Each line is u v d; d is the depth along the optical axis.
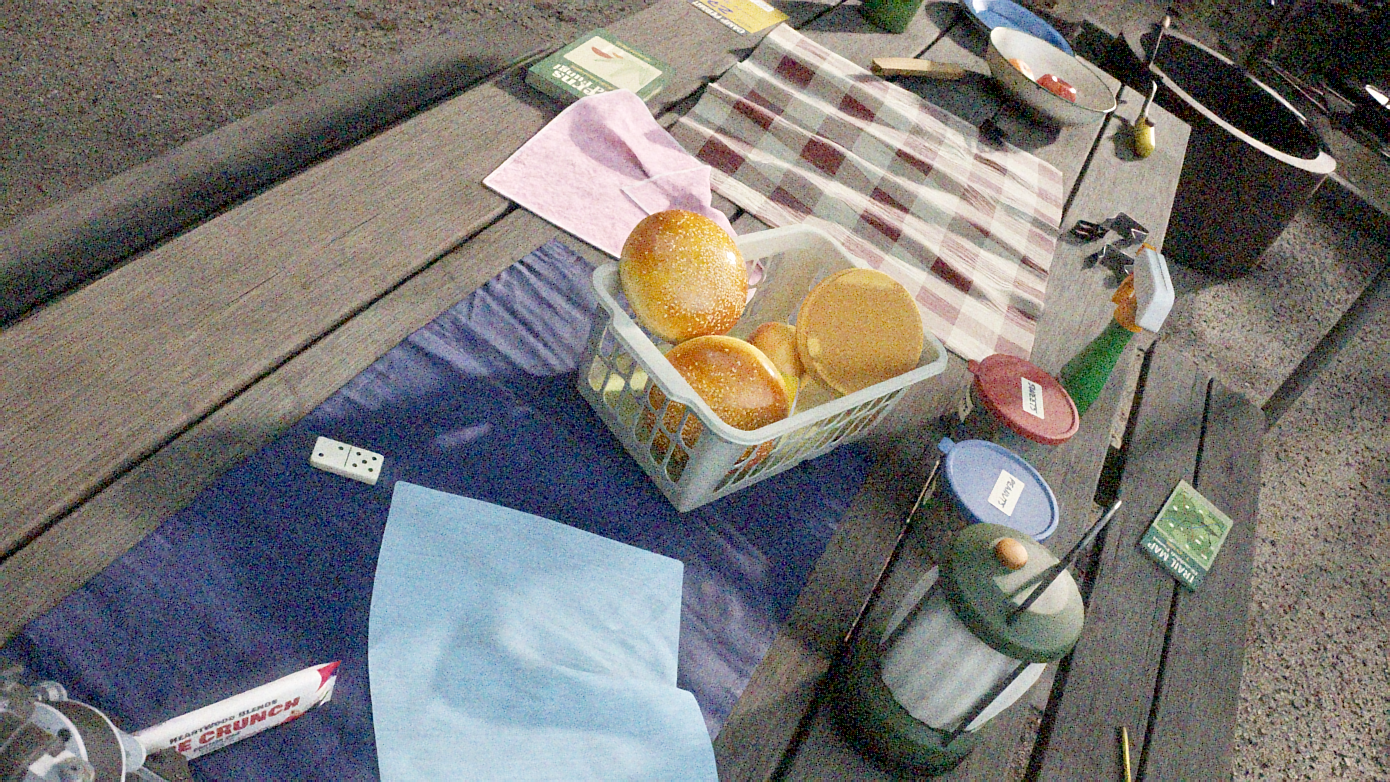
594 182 1.181
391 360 0.898
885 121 1.548
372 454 0.814
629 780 0.713
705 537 0.886
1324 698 2.253
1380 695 2.332
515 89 1.261
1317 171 3.335
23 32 2.246
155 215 1.369
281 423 0.815
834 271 1.046
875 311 0.967
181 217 1.383
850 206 1.314
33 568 0.661
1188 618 1.548
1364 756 2.167
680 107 1.369
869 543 0.951
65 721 0.442
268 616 0.702
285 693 0.626
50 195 1.947
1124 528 1.641
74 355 0.785
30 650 0.622
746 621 0.843
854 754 0.792
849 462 1.012
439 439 0.859
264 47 2.519
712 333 0.897
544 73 1.275
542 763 0.700
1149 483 1.749
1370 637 2.473
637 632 0.799
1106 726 1.343
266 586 0.716
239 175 1.480
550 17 3.114
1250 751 2.059
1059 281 1.414
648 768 0.724
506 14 3.029
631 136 1.263
